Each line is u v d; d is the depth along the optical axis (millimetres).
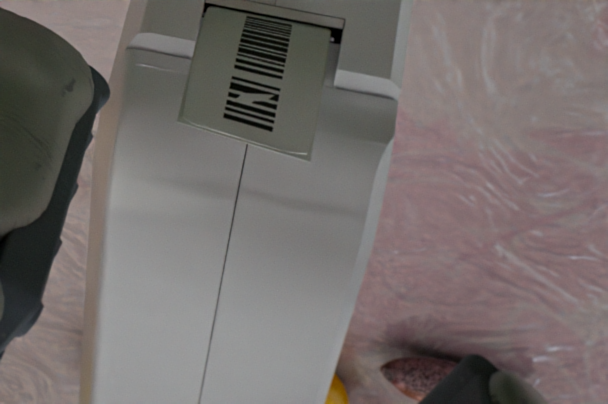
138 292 171
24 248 110
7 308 106
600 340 365
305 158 145
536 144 318
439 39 301
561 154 319
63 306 402
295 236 158
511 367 381
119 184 159
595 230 335
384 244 354
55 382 433
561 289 353
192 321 173
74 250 381
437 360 379
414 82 311
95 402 191
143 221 161
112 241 164
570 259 344
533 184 327
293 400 181
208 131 144
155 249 164
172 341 177
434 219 343
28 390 439
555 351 372
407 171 333
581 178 323
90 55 325
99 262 169
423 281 361
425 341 380
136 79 160
